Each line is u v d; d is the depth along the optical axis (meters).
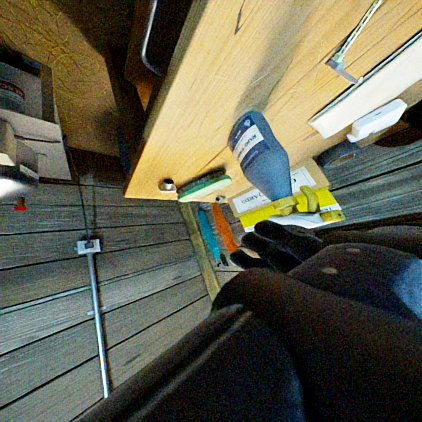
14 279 0.570
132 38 0.415
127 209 0.976
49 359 0.538
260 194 0.539
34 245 0.644
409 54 0.173
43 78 0.529
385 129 0.356
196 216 1.121
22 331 0.530
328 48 0.158
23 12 0.441
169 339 0.792
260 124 0.205
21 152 0.489
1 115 0.417
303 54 0.159
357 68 0.188
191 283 1.017
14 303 0.546
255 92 0.190
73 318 0.618
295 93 0.204
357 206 0.455
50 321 0.578
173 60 0.154
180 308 0.901
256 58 0.153
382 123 0.285
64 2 0.440
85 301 0.662
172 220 1.161
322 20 0.135
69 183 0.839
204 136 0.248
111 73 0.515
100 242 0.799
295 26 0.135
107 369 0.612
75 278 0.676
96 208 0.864
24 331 0.533
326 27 0.141
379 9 0.136
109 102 0.737
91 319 0.650
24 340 0.524
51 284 0.623
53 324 0.579
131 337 0.703
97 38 0.523
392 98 0.236
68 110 0.732
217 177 0.363
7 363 0.486
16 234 0.627
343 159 0.418
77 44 0.526
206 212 1.024
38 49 0.518
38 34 0.487
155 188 0.402
